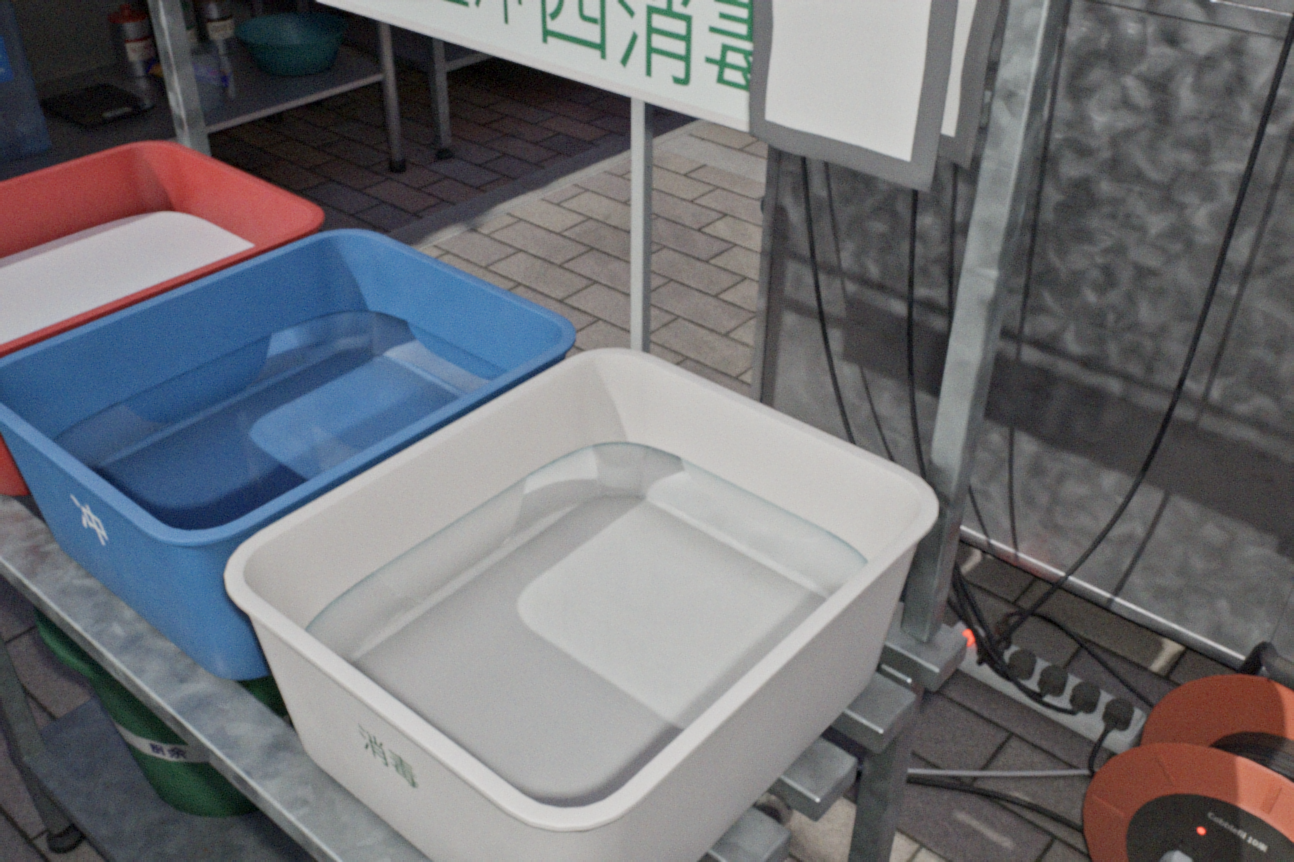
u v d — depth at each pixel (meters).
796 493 0.818
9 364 0.856
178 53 1.160
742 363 2.328
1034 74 0.614
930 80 0.617
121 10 2.821
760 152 3.198
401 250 1.006
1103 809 1.262
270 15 2.998
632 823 0.579
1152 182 1.330
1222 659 1.526
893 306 1.627
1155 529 1.512
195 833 1.251
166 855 1.229
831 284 1.679
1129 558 1.554
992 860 1.423
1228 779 1.138
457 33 0.900
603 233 2.788
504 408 0.819
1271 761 1.200
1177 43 1.252
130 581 0.811
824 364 1.750
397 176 3.043
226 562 0.724
